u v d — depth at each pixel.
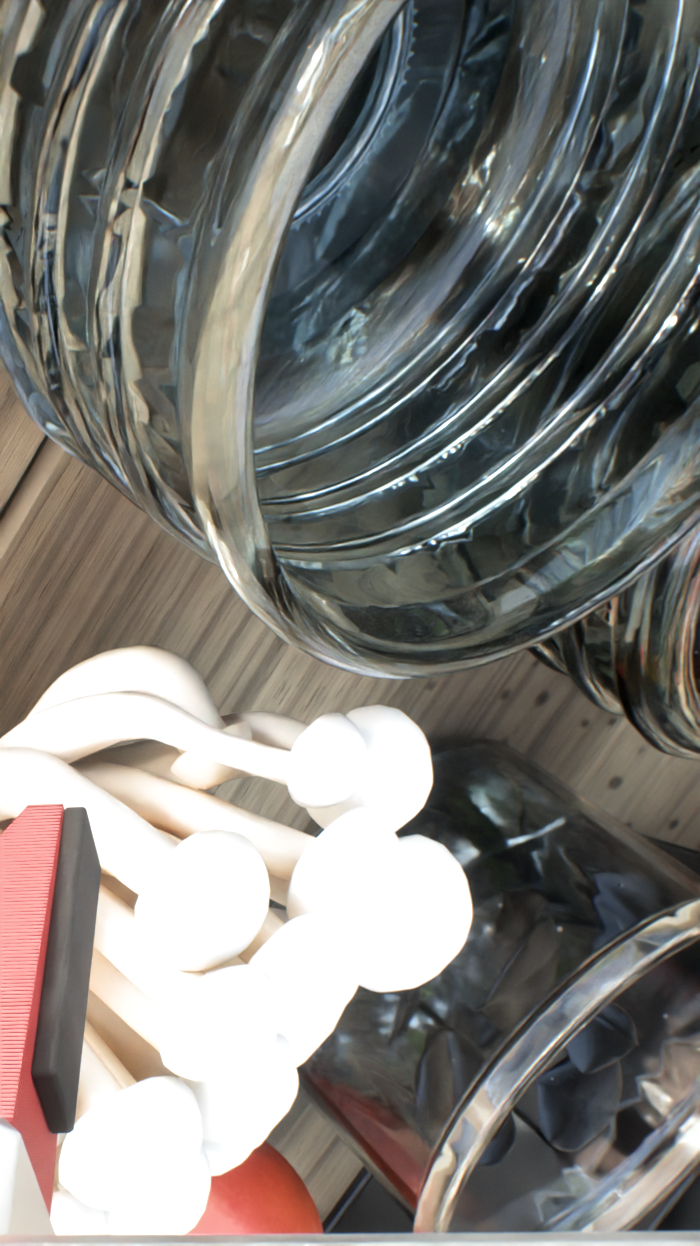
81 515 0.297
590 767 0.433
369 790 0.258
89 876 0.168
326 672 0.355
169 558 0.314
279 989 0.243
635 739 0.437
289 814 0.374
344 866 0.247
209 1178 0.262
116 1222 0.257
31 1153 0.149
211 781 0.267
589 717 0.420
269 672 0.345
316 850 0.248
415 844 0.269
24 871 0.163
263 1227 0.382
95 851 0.171
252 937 0.244
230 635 0.333
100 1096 0.248
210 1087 0.248
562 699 0.410
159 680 0.270
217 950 0.241
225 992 0.236
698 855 0.485
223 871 0.238
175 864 0.239
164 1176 0.242
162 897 0.238
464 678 0.384
